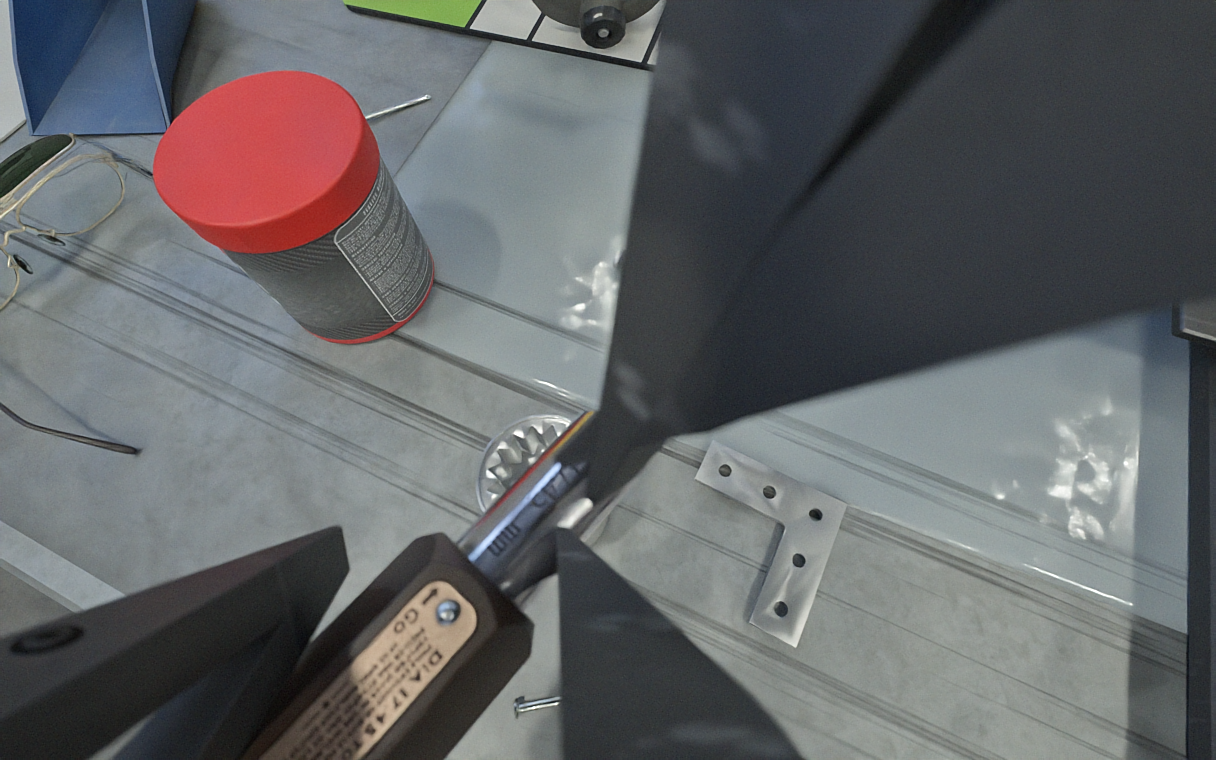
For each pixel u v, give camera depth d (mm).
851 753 210
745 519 246
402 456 262
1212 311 240
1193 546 233
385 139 344
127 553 248
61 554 249
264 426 270
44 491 260
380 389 276
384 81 365
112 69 370
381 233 241
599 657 61
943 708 215
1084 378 268
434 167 333
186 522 253
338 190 209
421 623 89
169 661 69
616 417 52
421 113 352
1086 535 239
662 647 63
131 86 364
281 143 214
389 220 244
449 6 387
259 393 277
